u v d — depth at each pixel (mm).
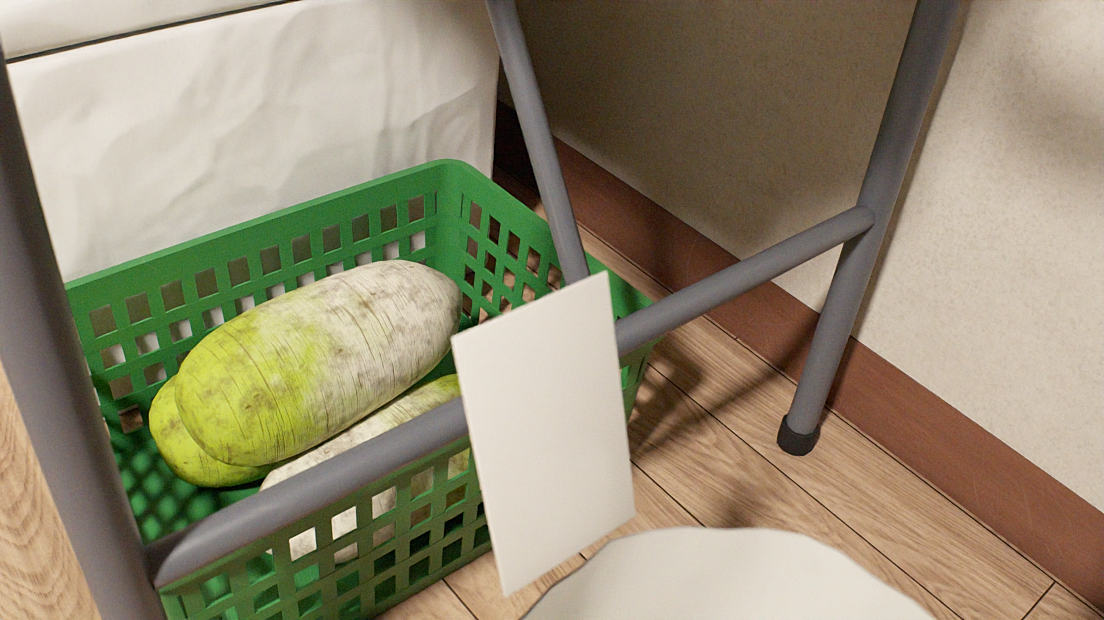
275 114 662
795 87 713
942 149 633
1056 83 553
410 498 543
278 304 579
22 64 529
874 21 638
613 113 887
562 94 935
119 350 678
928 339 697
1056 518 656
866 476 739
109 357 675
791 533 303
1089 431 615
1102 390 598
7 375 270
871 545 685
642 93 846
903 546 686
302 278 761
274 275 702
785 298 797
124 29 558
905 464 753
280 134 674
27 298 253
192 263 649
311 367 559
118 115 583
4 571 593
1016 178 597
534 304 254
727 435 762
